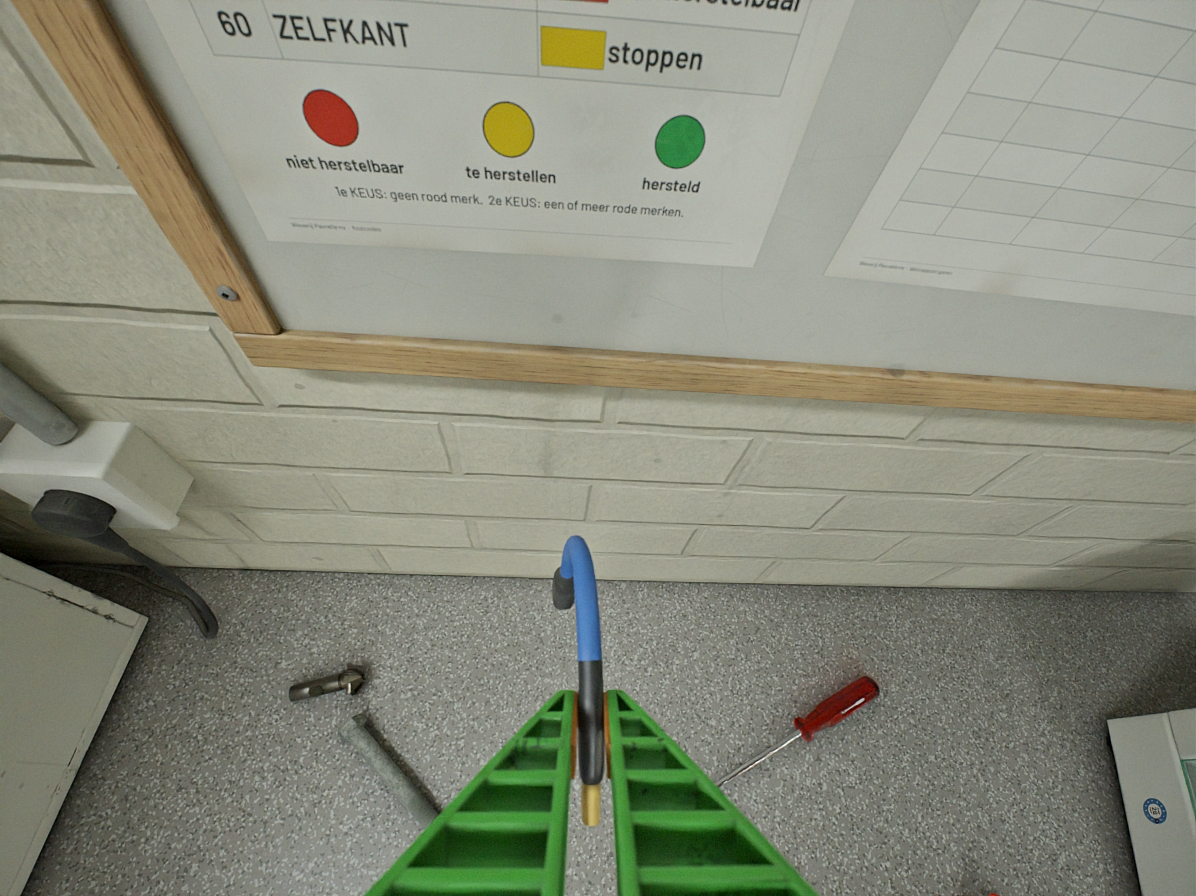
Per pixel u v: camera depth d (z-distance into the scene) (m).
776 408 0.324
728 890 0.074
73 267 0.231
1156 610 0.637
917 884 0.455
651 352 0.264
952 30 0.150
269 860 0.421
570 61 0.156
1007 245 0.211
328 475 0.390
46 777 0.405
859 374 0.271
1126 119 0.170
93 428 0.326
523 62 0.157
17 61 0.164
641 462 0.377
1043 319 0.246
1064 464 0.383
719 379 0.274
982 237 0.208
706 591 0.594
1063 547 0.523
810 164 0.184
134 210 0.208
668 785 0.100
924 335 0.255
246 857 0.421
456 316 0.243
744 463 0.379
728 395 0.312
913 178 0.187
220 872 0.414
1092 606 0.631
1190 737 0.459
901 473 0.393
